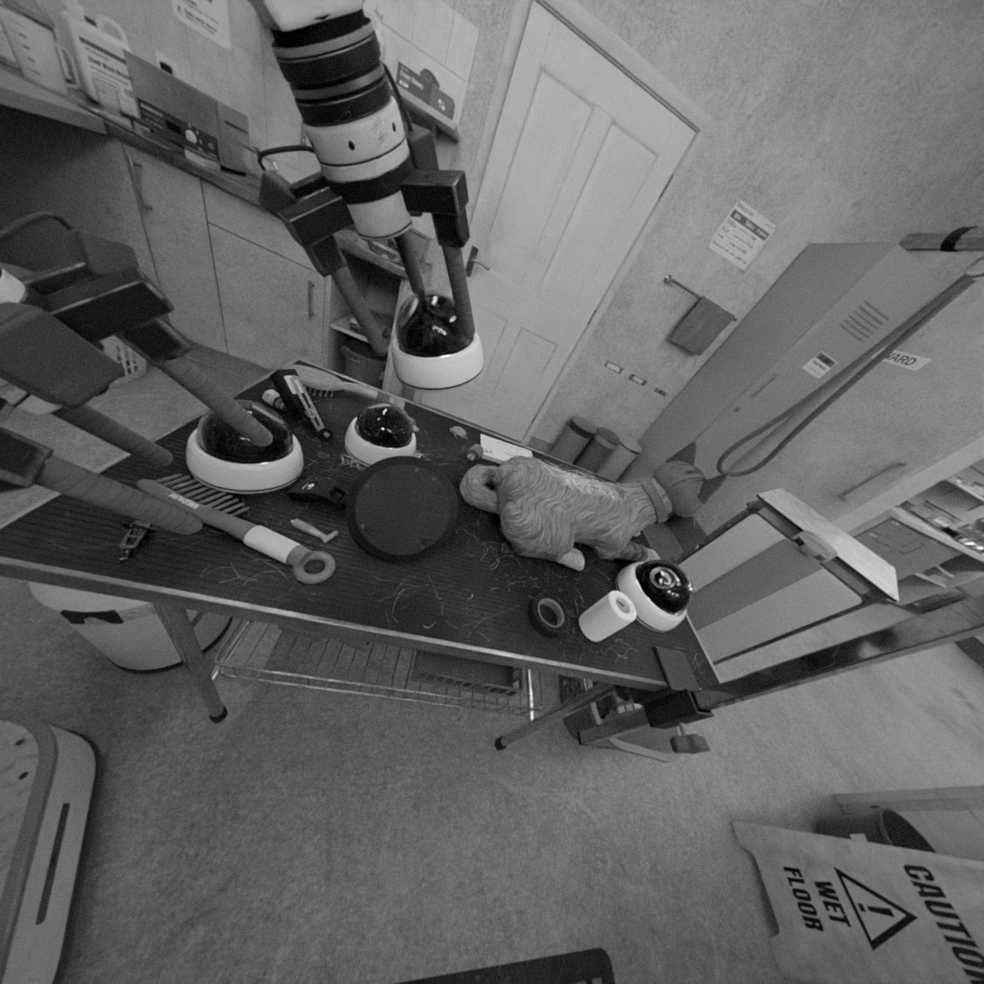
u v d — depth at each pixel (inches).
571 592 19.05
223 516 12.91
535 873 30.55
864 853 32.82
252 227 48.44
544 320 76.29
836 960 30.59
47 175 44.87
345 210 8.99
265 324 57.81
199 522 9.08
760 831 39.12
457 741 35.74
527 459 20.36
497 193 61.18
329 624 12.30
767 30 48.28
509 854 30.77
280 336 59.19
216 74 51.75
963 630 9.39
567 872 31.54
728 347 76.59
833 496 62.13
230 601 11.45
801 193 60.47
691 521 91.14
